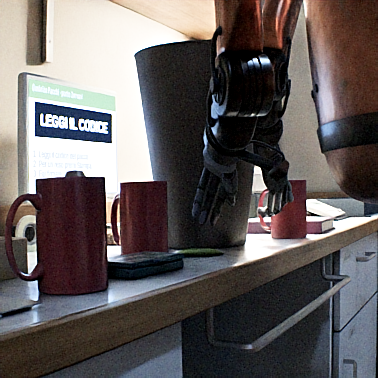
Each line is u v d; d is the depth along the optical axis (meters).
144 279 0.642
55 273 0.543
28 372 0.395
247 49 0.690
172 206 0.983
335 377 1.277
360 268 1.487
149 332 0.542
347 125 0.449
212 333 0.708
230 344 0.690
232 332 1.404
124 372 0.518
